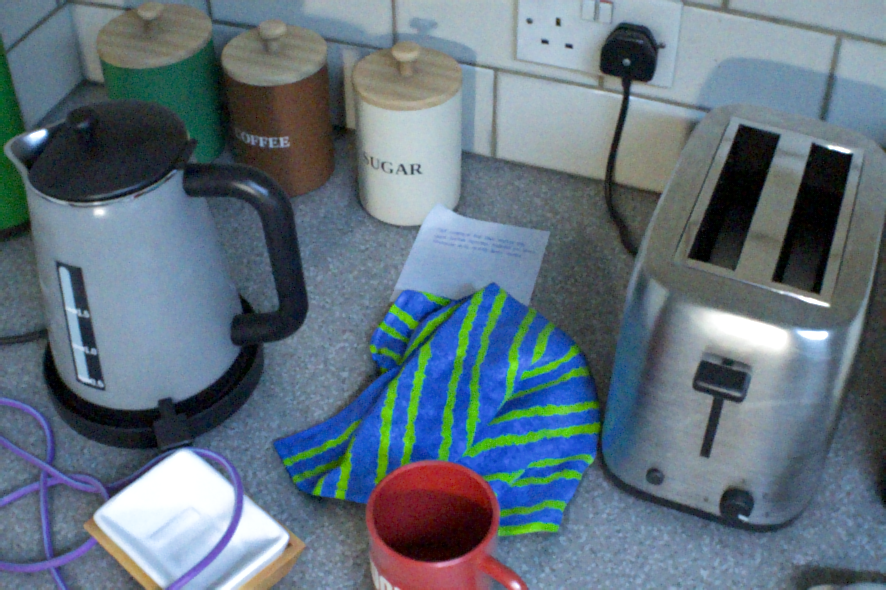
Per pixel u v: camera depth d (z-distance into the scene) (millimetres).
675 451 762
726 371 684
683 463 766
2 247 1035
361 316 961
